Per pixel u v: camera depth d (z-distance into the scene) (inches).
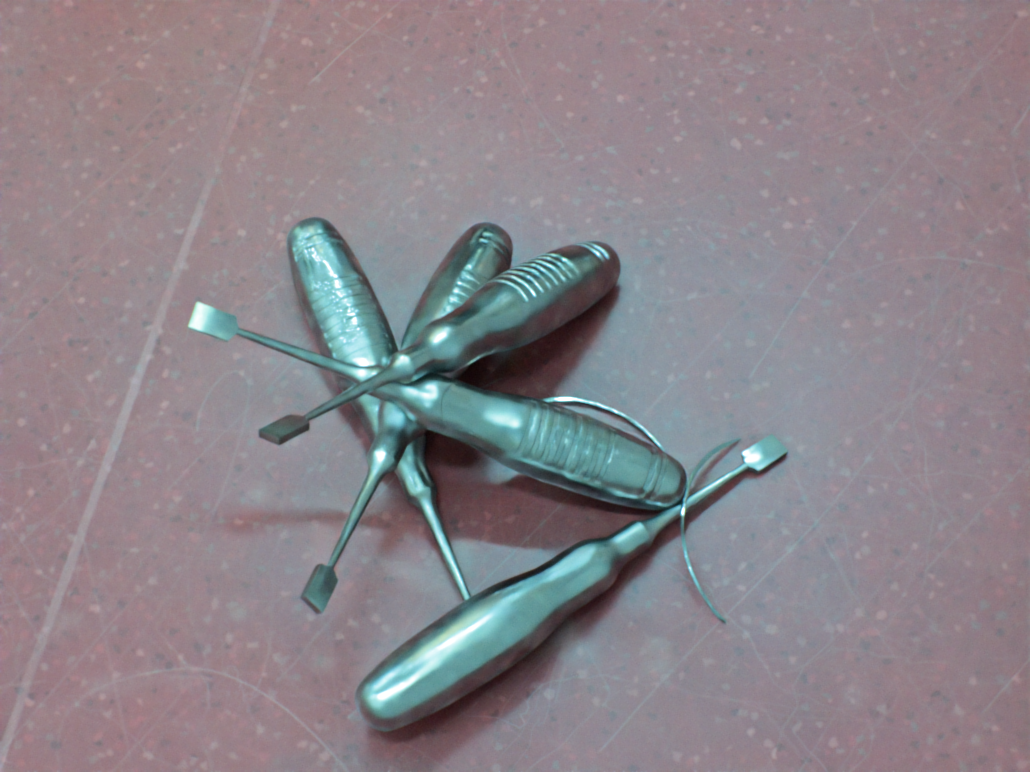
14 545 32.12
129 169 35.33
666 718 30.44
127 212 34.92
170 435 32.92
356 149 35.35
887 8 36.34
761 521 31.86
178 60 36.37
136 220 34.84
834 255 34.03
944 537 31.63
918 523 31.75
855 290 33.71
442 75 36.01
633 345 33.38
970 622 30.97
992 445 32.32
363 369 30.60
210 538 32.06
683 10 36.48
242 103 35.89
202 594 31.63
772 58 35.93
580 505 32.10
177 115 35.82
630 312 33.67
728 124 35.32
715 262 34.05
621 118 35.45
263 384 33.29
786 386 32.93
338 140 35.45
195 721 30.68
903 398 32.76
